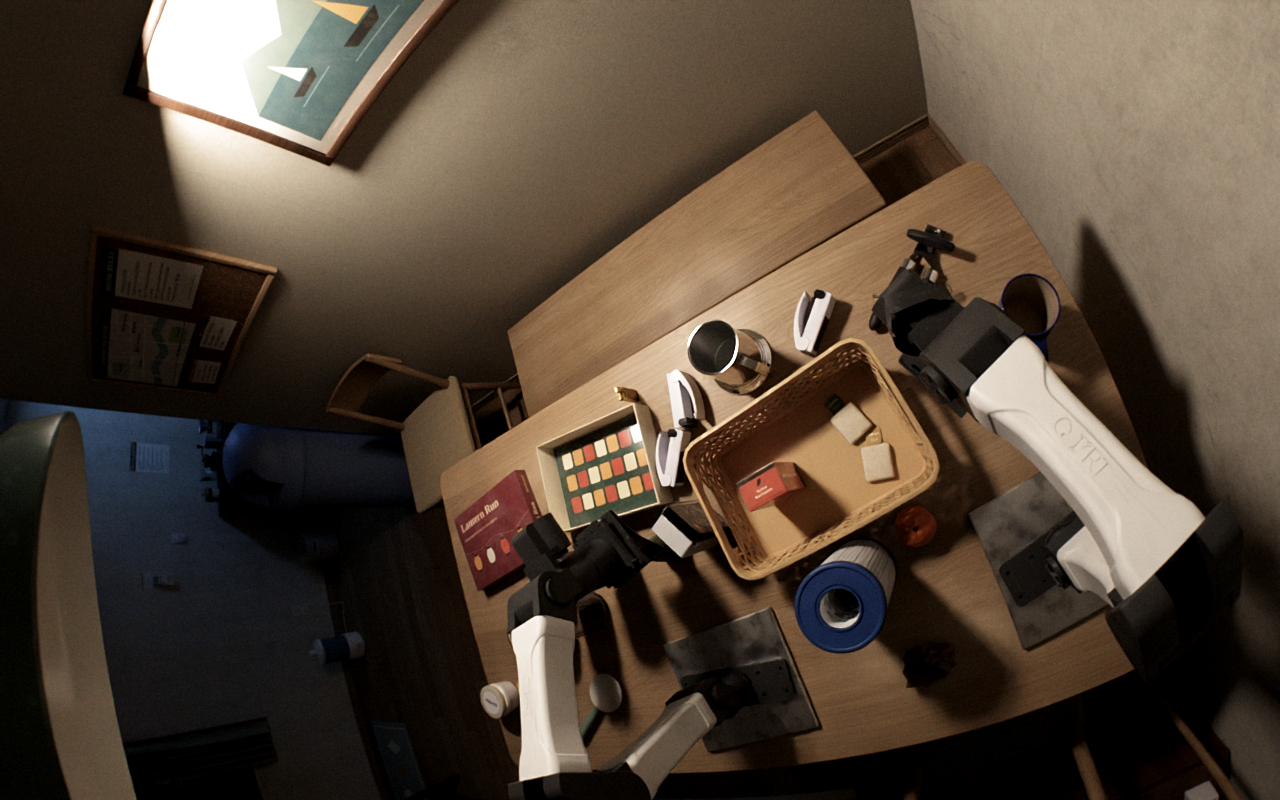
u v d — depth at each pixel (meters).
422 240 1.175
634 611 0.879
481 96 0.844
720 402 0.820
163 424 2.607
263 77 0.601
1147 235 0.456
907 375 0.643
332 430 2.007
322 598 3.134
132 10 0.367
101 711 0.221
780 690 0.680
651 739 0.516
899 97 1.083
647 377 0.912
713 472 0.782
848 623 0.495
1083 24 0.339
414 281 1.313
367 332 1.454
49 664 0.189
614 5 0.729
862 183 0.958
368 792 2.640
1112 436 0.205
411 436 1.848
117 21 0.364
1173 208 0.363
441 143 0.920
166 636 2.107
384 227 1.083
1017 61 0.559
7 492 0.093
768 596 0.735
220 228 0.861
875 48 0.912
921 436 0.544
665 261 1.255
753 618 0.734
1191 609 0.153
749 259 1.115
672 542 0.713
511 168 1.053
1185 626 0.153
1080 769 0.455
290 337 1.324
